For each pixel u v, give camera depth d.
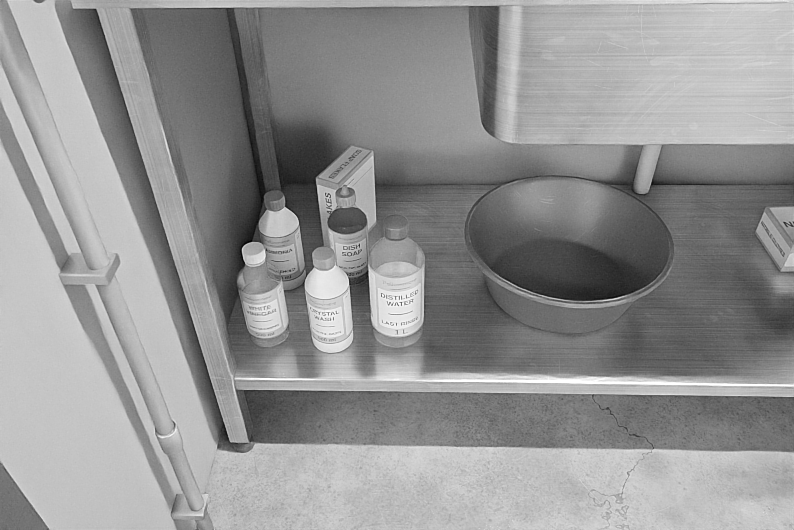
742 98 0.780
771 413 1.277
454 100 1.401
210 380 1.204
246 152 1.446
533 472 1.195
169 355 1.003
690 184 1.520
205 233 1.170
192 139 1.099
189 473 0.959
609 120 0.805
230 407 1.146
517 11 0.720
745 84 0.768
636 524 1.120
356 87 1.388
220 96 1.254
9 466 0.611
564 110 0.798
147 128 0.792
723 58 0.747
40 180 0.657
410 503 1.155
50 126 0.591
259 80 1.312
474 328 1.179
